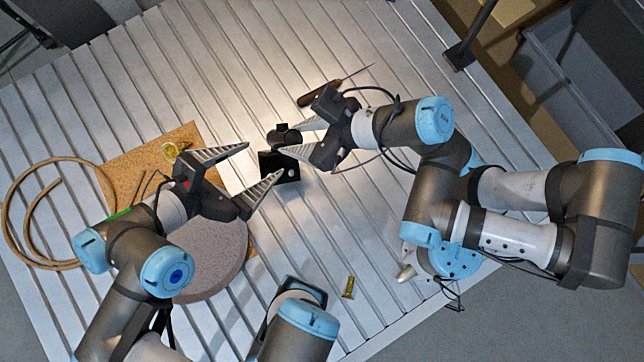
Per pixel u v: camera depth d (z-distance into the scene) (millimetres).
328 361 810
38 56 1846
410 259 798
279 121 932
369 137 558
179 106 928
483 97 940
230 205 616
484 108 924
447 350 1572
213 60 952
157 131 915
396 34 965
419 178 560
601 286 467
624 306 1604
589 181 495
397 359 1566
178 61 952
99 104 942
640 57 1473
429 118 481
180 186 582
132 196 870
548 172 561
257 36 965
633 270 1439
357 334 821
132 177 889
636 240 1461
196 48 959
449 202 537
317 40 962
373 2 983
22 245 862
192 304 835
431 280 821
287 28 969
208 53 956
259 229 867
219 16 977
